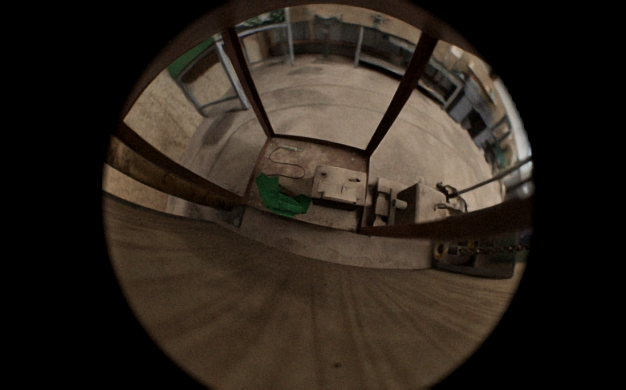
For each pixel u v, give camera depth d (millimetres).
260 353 54
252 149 831
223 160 818
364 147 834
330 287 330
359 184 462
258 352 55
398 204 515
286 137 678
